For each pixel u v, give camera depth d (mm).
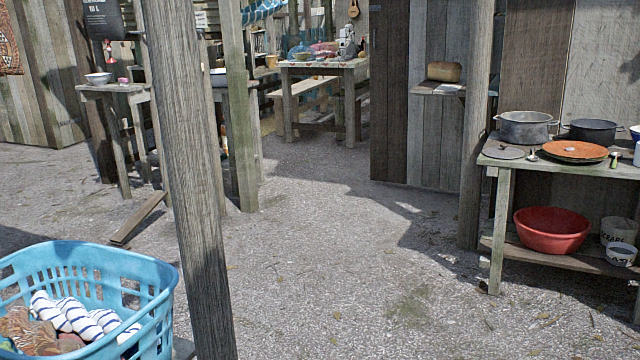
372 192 3458
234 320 2138
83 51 3536
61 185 3922
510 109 2383
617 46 2105
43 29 4617
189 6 782
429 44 3113
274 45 10402
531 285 2277
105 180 3887
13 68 1461
